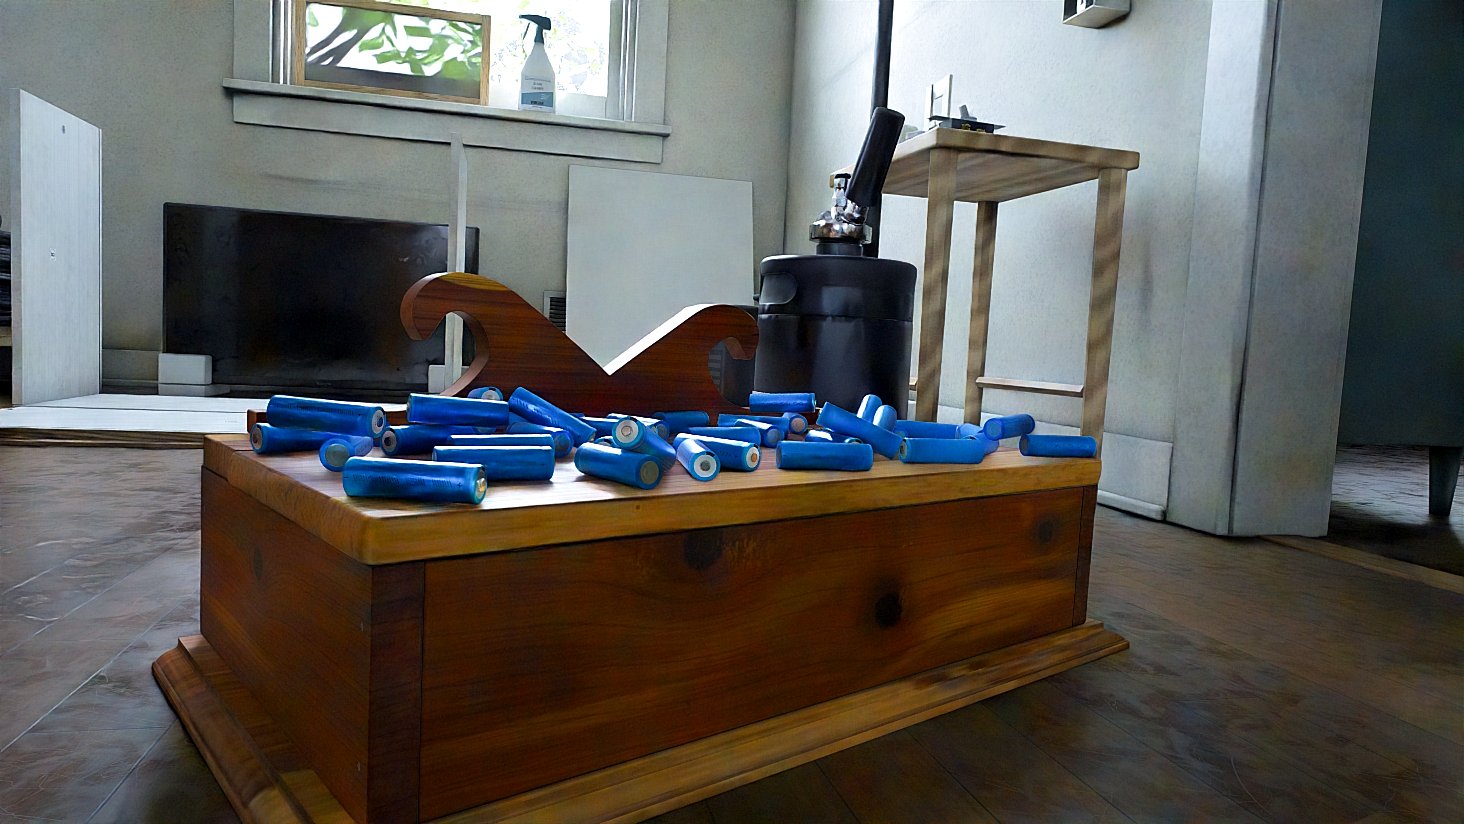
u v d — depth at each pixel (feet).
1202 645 2.067
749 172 9.041
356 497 1.092
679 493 1.246
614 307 8.499
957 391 5.549
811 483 1.409
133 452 4.138
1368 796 1.361
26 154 5.159
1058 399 4.536
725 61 8.891
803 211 8.575
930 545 1.616
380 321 7.592
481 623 1.073
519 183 8.551
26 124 5.149
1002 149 3.608
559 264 8.699
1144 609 2.349
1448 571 3.021
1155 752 1.478
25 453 3.948
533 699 1.127
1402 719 1.678
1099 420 3.867
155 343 7.972
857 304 2.777
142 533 2.607
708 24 8.823
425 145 8.335
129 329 7.917
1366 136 3.433
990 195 4.560
